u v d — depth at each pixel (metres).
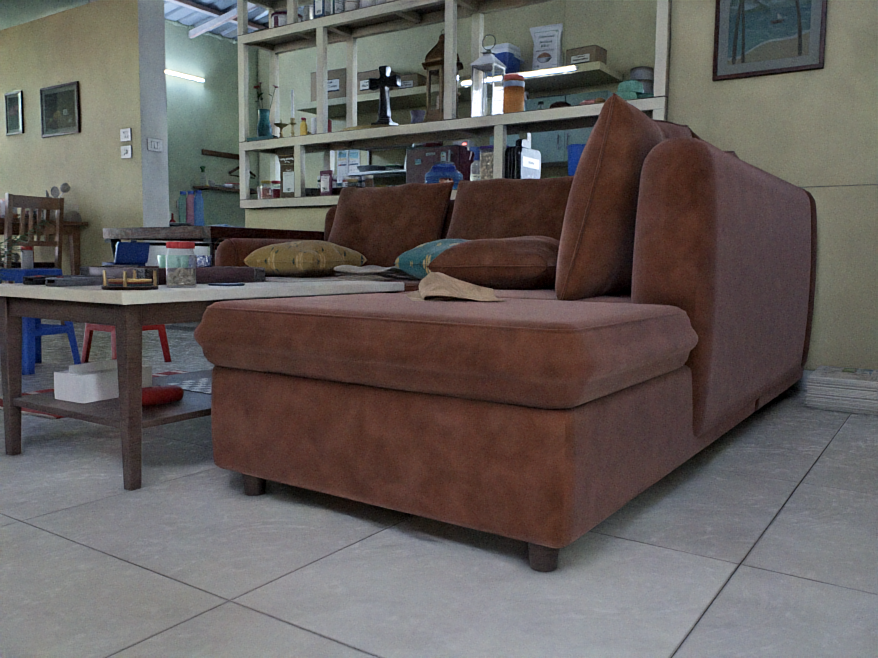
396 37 8.452
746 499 1.683
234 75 9.381
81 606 1.137
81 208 5.882
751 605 1.164
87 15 5.657
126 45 5.426
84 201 5.853
